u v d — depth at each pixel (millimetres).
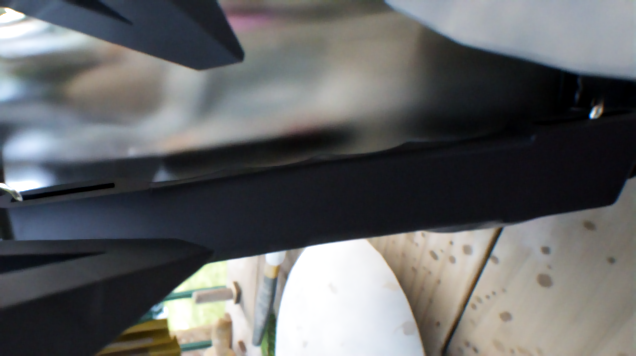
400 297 206
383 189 88
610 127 86
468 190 89
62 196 84
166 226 86
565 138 86
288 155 112
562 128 85
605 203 95
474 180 88
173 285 60
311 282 263
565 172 90
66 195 84
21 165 110
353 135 111
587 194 93
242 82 108
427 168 86
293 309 287
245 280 559
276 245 92
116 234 86
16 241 67
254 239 90
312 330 258
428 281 214
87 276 50
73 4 55
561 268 148
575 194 93
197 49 62
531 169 88
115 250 64
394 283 210
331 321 239
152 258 60
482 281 181
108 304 51
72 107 108
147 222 85
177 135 109
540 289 157
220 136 110
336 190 87
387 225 92
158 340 662
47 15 61
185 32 57
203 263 65
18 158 109
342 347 230
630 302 129
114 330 52
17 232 84
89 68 109
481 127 112
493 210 92
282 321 314
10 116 108
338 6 113
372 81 108
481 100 110
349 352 226
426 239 212
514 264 166
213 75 108
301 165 85
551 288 152
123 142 109
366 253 226
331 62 108
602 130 86
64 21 62
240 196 85
